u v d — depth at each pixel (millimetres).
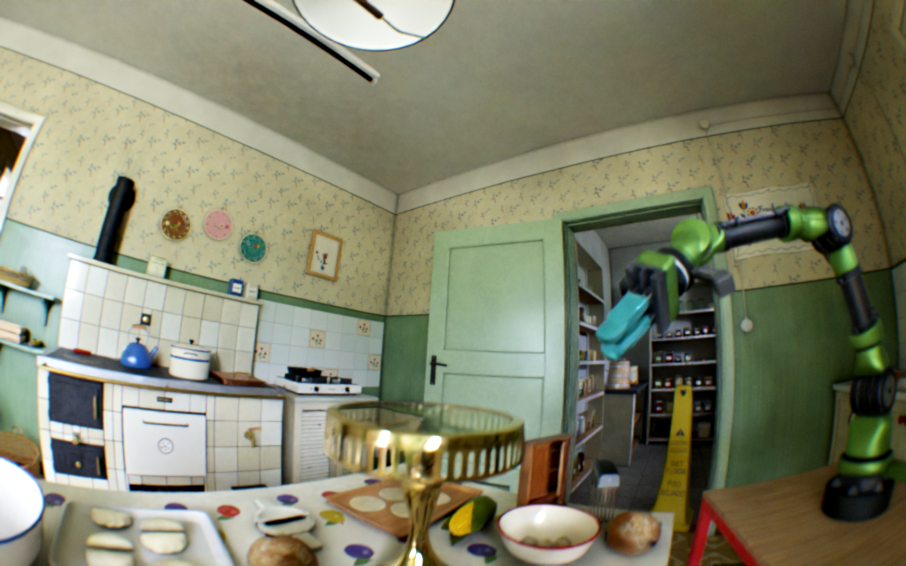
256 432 1489
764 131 1451
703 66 1422
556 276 2138
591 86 1830
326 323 2668
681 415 1632
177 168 1788
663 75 1595
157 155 1665
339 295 2812
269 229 2352
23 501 116
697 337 3395
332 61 1761
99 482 772
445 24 1505
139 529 271
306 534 424
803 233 339
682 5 1089
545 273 2177
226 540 349
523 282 2245
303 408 1837
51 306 1054
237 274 2119
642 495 1982
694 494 1771
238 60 1650
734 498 435
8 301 795
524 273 2258
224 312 1900
